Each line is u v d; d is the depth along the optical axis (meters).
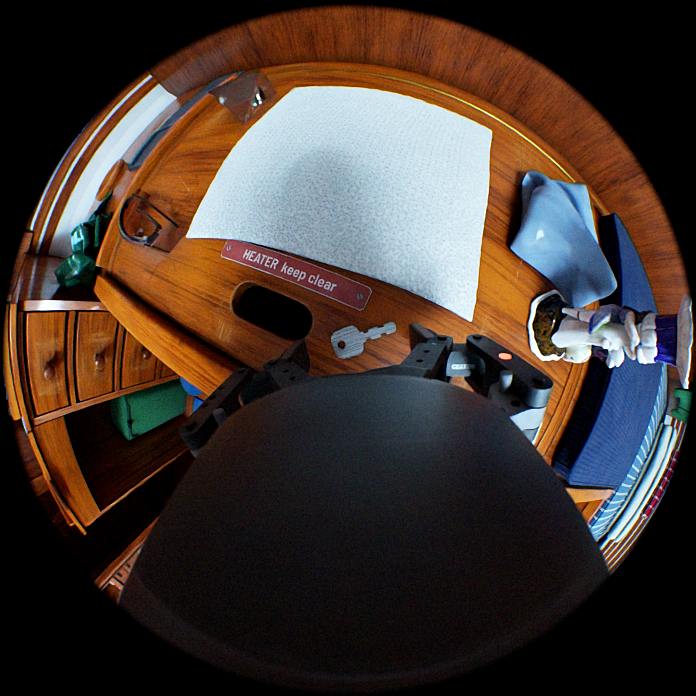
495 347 0.083
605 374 0.124
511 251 0.154
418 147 0.144
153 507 0.706
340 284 0.163
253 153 0.149
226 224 0.158
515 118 0.120
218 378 0.154
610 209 0.110
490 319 0.162
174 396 0.675
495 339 0.163
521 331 0.161
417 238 0.155
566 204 0.089
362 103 0.137
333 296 0.164
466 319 0.161
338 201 0.154
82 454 0.215
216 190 0.155
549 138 0.107
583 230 0.085
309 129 0.145
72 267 0.107
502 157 0.139
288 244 0.159
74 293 0.128
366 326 0.167
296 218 0.156
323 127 0.145
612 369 0.114
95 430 0.333
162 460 0.493
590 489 0.155
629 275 0.093
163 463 0.485
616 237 0.094
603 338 0.079
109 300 0.156
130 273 0.173
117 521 0.314
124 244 0.170
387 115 0.139
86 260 0.131
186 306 0.173
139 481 0.348
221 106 0.140
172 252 0.168
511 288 0.158
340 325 0.168
